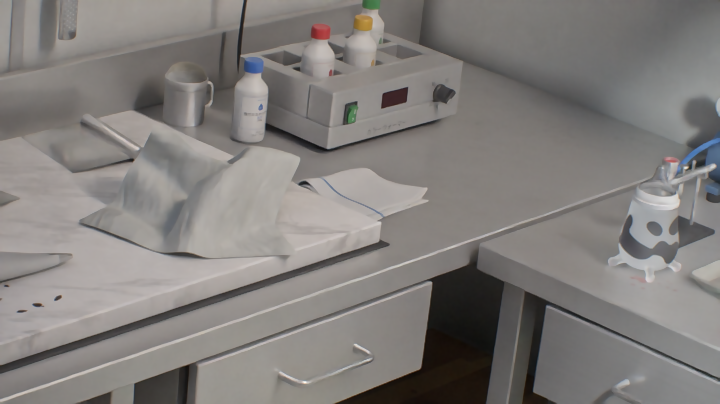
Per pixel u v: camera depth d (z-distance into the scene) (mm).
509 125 3307
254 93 3073
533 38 3510
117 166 2871
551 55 3491
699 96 3300
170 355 2459
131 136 2987
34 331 2365
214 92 3304
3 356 2337
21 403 2296
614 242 2893
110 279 2521
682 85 3319
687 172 2918
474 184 3046
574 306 2747
